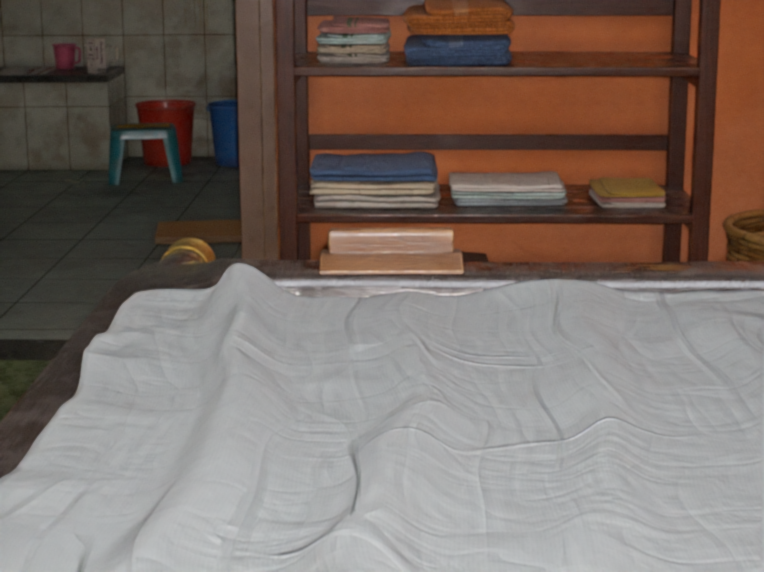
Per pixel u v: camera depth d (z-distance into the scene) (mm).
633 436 945
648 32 3659
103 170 6836
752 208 3761
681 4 3578
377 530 763
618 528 793
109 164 6451
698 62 3275
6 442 960
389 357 1132
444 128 3735
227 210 5898
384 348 1159
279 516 842
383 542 753
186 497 819
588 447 920
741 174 3740
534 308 1277
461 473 903
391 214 3372
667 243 3727
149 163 6947
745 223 3647
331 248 1434
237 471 869
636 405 1012
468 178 3515
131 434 975
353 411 1025
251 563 776
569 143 3697
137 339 1177
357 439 962
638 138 3688
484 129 3733
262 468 895
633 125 3718
